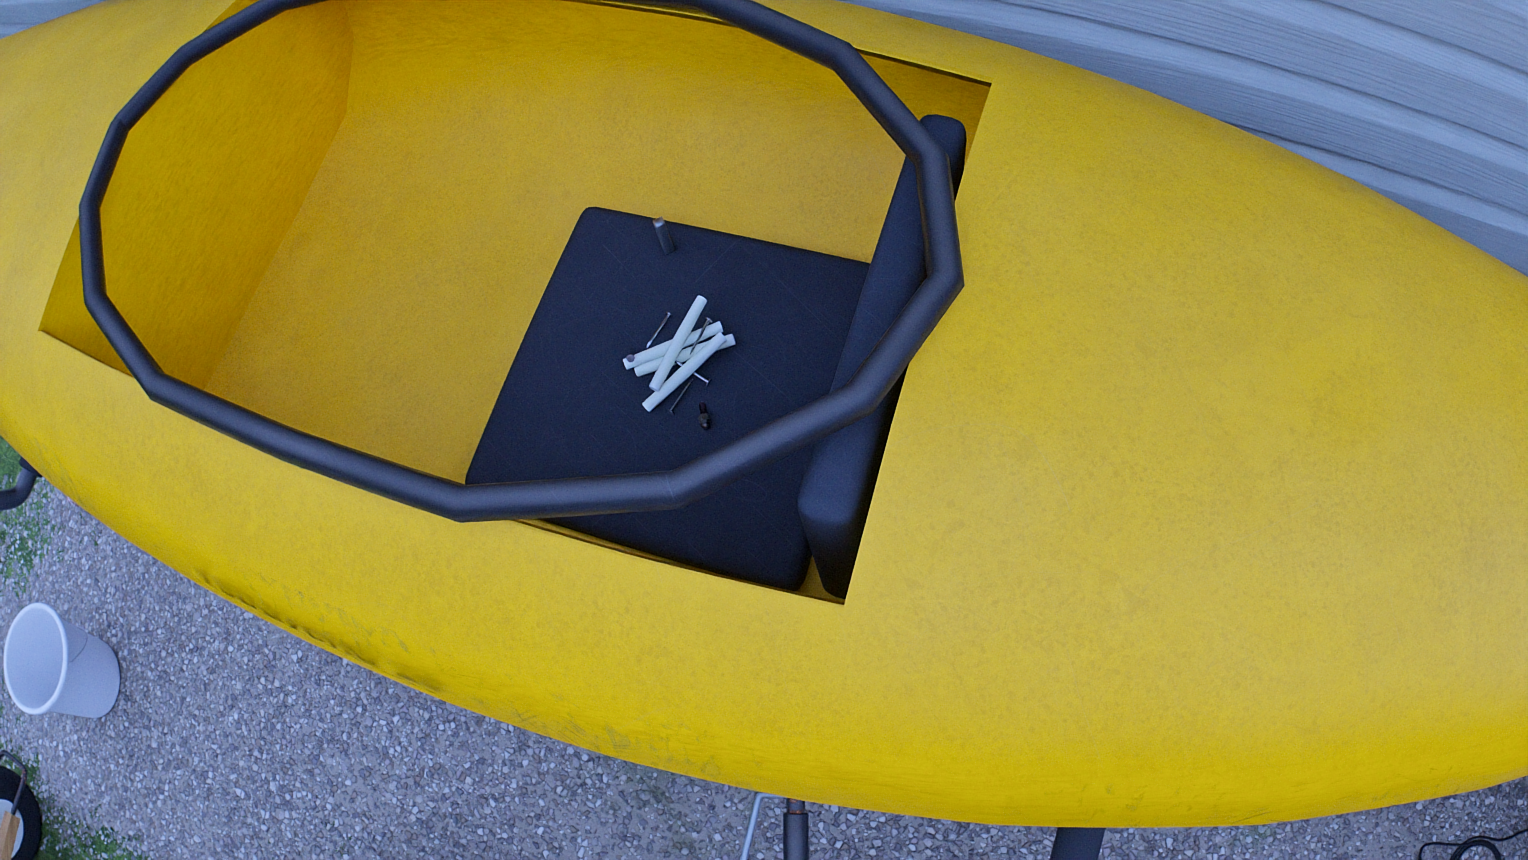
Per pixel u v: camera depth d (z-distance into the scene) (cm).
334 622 65.7
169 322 90.2
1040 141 74.7
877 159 104.0
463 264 105.3
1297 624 60.4
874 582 61.2
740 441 60.9
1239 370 66.0
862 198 105.5
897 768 61.8
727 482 60.7
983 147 73.7
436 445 95.7
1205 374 65.8
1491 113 86.0
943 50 82.2
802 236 104.6
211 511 65.7
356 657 67.8
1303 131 98.4
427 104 111.8
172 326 90.8
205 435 65.5
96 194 72.3
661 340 96.1
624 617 62.0
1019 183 71.7
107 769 186.9
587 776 194.9
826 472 63.7
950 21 99.5
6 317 71.7
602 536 89.1
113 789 184.7
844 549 68.8
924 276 71.0
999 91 77.9
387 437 95.9
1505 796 186.3
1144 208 71.6
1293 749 60.5
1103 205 71.3
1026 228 70.0
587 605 62.2
